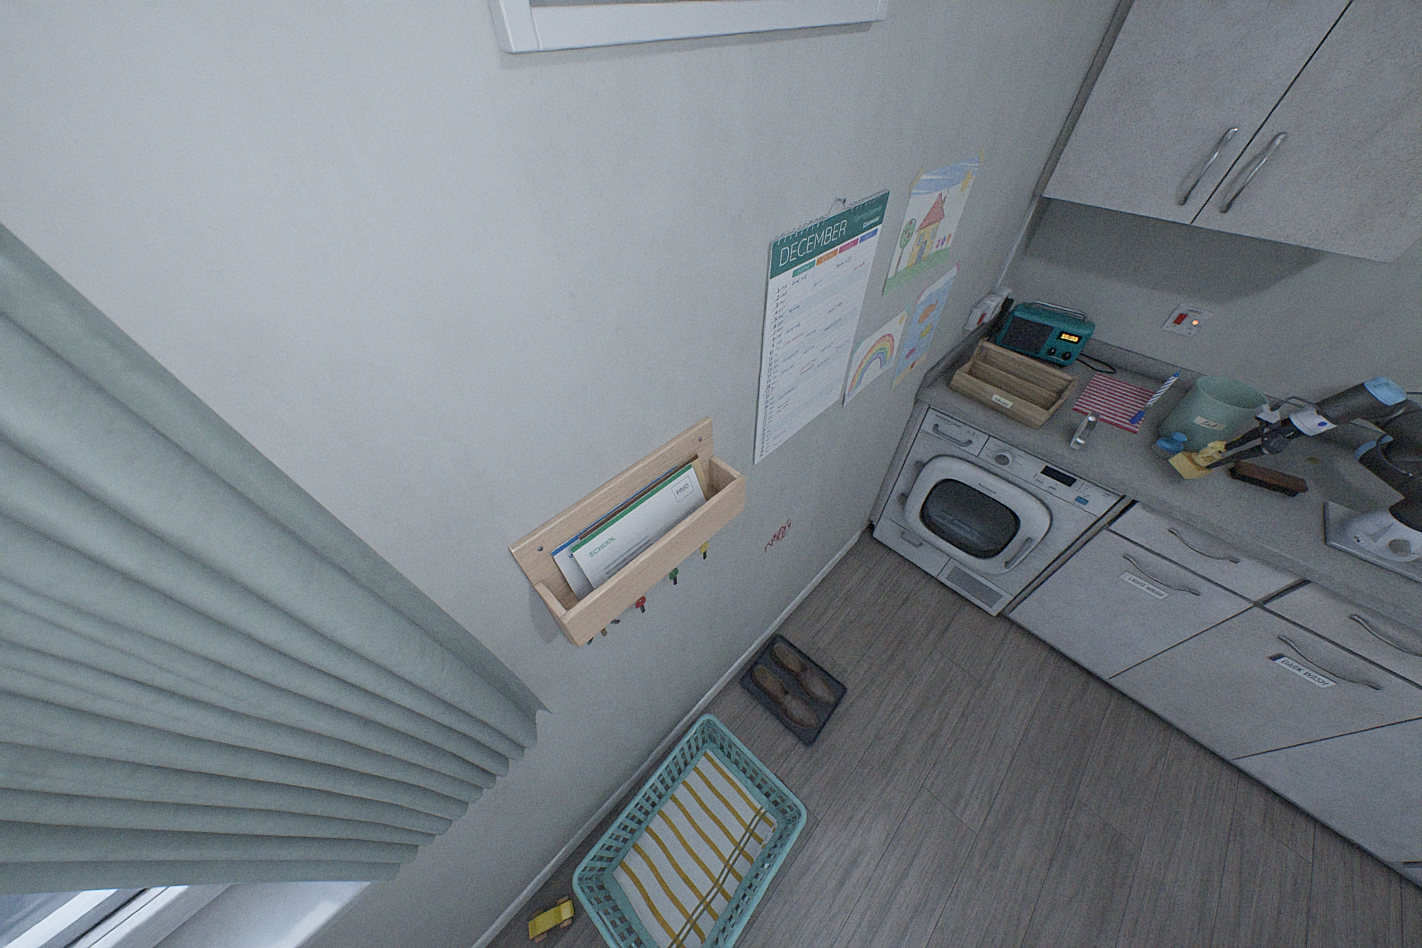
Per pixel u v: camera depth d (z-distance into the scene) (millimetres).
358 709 407
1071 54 979
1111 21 1048
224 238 251
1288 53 898
